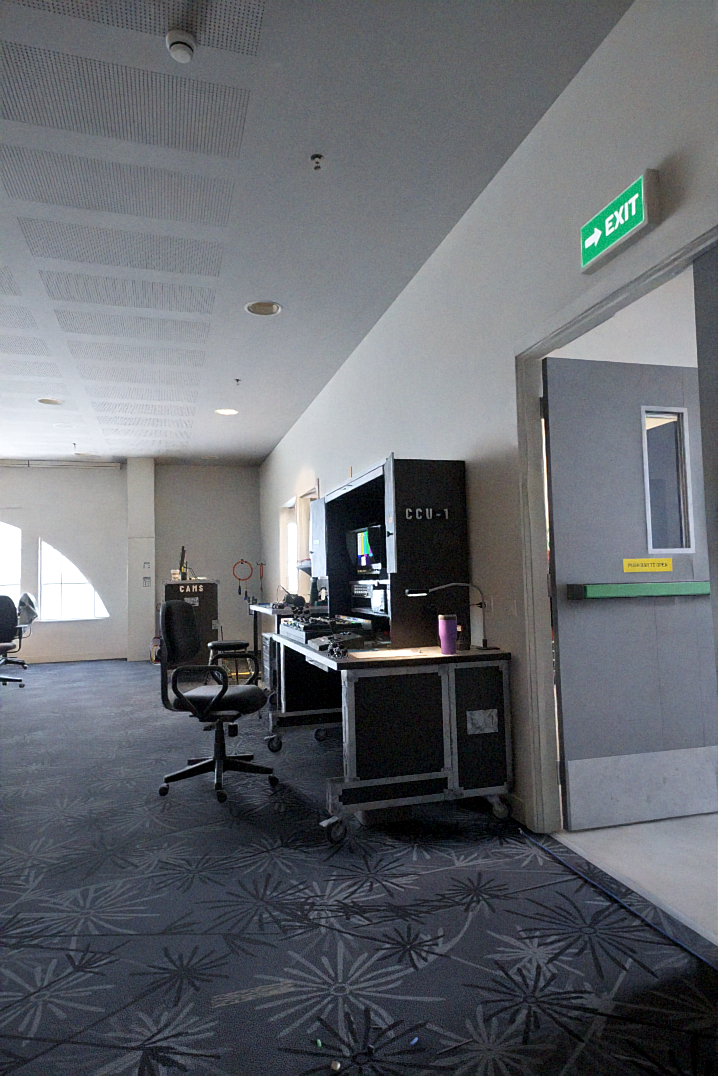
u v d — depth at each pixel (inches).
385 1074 59.85
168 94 104.48
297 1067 60.97
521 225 117.72
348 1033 65.15
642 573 120.39
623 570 119.32
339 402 238.26
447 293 147.94
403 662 114.08
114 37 93.93
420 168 124.02
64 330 197.67
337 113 109.22
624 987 71.49
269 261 157.82
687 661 121.70
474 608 135.71
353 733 111.37
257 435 342.43
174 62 98.31
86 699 259.35
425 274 160.20
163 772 155.40
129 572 389.20
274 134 113.86
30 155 118.54
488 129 114.06
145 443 355.73
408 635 130.89
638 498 121.28
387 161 121.72
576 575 116.58
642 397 123.05
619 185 92.89
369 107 108.06
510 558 121.57
